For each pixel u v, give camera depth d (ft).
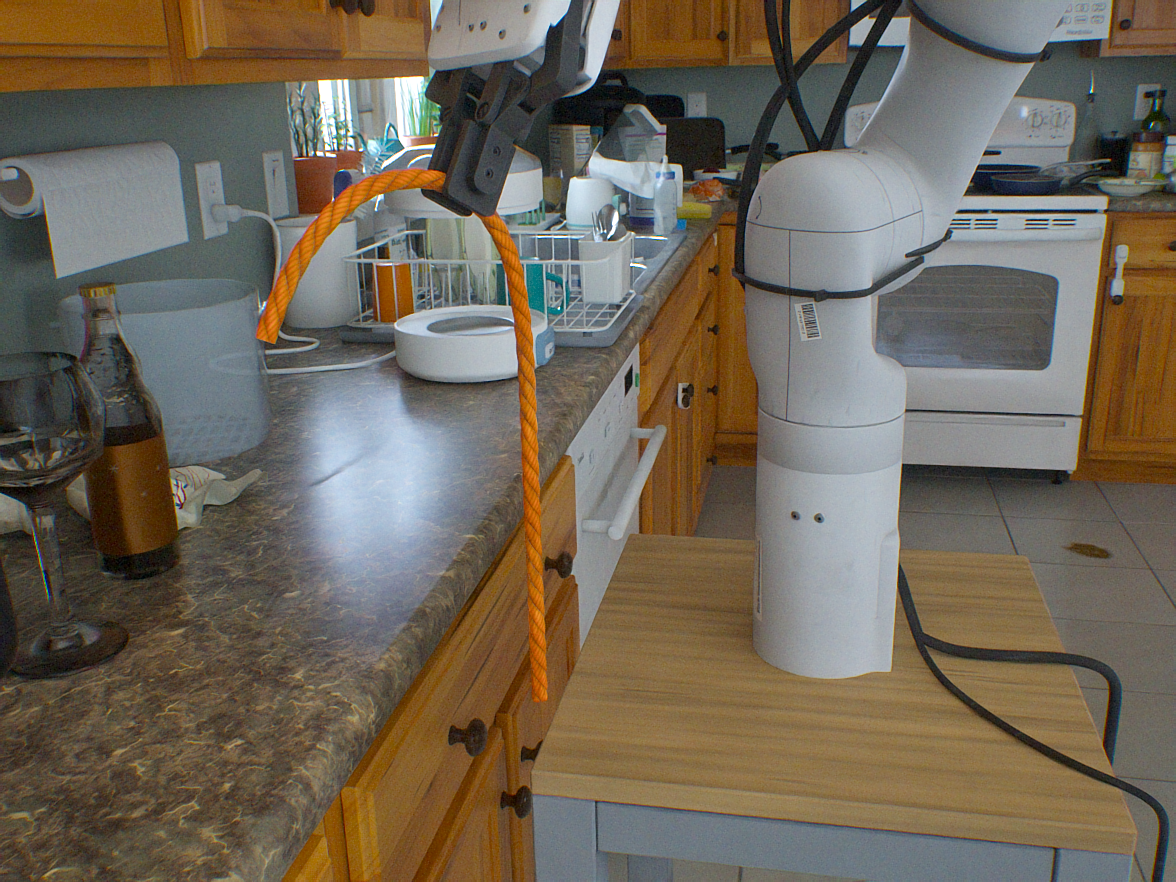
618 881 6.354
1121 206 10.943
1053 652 2.455
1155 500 11.575
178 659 2.737
